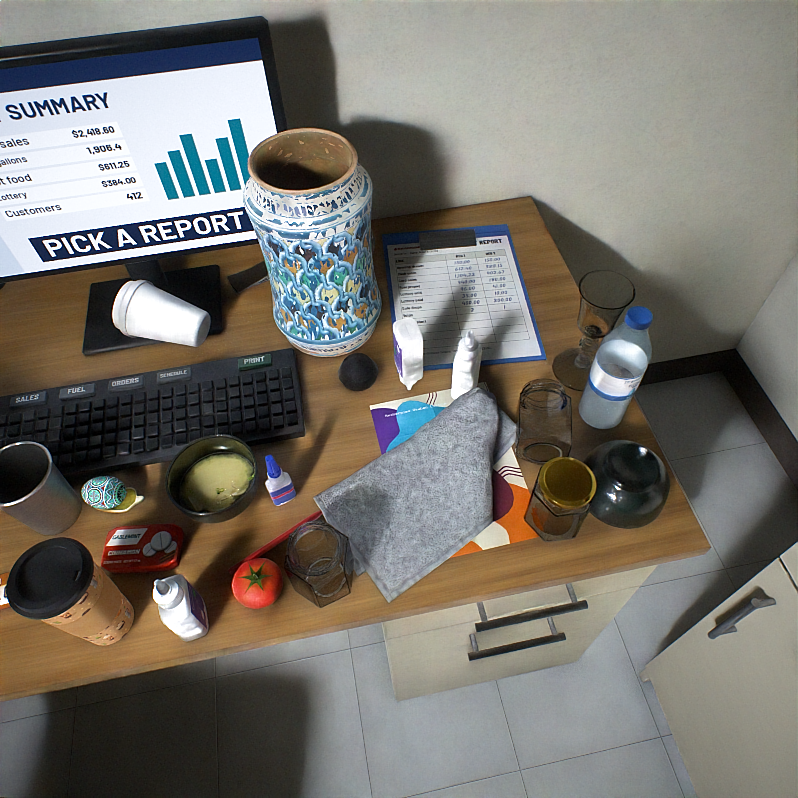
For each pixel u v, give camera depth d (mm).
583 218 1282
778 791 908
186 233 943
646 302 1542
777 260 1511
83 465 866
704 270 1488
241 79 780
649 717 1339
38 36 836
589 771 1285
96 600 657
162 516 833
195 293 1054
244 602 729
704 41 1026
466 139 1085
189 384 928
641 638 1433
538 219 1161
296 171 878
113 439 879
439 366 963
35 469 813
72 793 1288
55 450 872
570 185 1208
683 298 1558
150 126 805
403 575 773
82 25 836
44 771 1313
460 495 820
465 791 1271
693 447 1719
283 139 816
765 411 1704
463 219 1167
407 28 920
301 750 1322
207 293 1054
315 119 1003
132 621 751
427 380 952
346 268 847
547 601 932
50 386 966
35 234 896
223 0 845
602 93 1065
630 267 1429
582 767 1289
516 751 1309
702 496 1633
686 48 1030
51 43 724
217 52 750
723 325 1686
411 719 1350
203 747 1330
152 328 943
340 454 881
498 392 935
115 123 793
